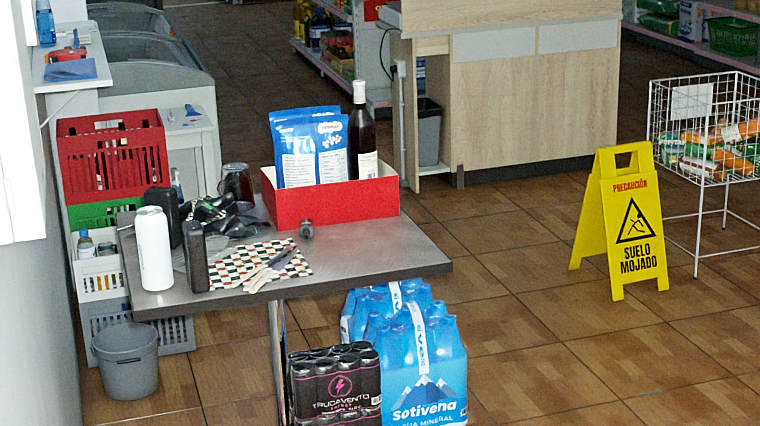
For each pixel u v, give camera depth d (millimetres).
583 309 4139
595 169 4200
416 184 5486
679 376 3615
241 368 3787
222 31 10150
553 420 3383
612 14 5493
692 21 8139
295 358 2446
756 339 3846
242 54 9070
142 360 3556
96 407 3560
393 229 2438
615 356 3769
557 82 5529
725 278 4367
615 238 4175
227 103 7462
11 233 1340
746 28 7575
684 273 4426
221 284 2176
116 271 3729
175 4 11872
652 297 4218
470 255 4702
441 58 5428
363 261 2266
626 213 4187
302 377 2388
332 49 7626
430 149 5538
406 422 2693
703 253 4619
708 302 4154
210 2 11859
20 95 1287
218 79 8194
